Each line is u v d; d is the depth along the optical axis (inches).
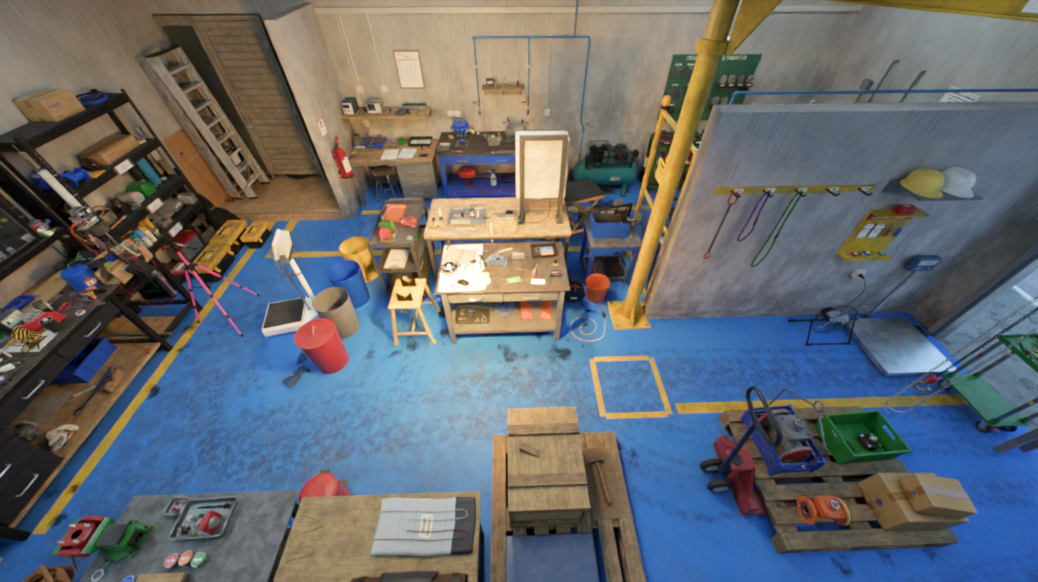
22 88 127.82
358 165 204.74
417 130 218.43
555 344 151.88
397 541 75.57
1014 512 109.40
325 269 183.70
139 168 163.87
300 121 210.65
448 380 140.09
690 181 118.17
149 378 140.51
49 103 126.81
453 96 205.86
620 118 217.52
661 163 142.00
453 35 185.67
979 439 124.62
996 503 111.07
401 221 153.58
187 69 185.29
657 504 110.75
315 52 176.22
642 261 138.03
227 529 77.49
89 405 126.07
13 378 103.45
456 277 134.15
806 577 98.60
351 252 176.01
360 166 226.12
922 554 102.19
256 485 114.27
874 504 103.84
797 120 101.88
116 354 140.66
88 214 119.82
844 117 101.74
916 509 95.69
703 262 138.46
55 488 113.60
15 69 126.12
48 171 124.72
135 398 134.69
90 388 130.15
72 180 131.83
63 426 118.29
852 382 139.74
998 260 133.68
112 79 156.98
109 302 127.13
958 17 143.83
